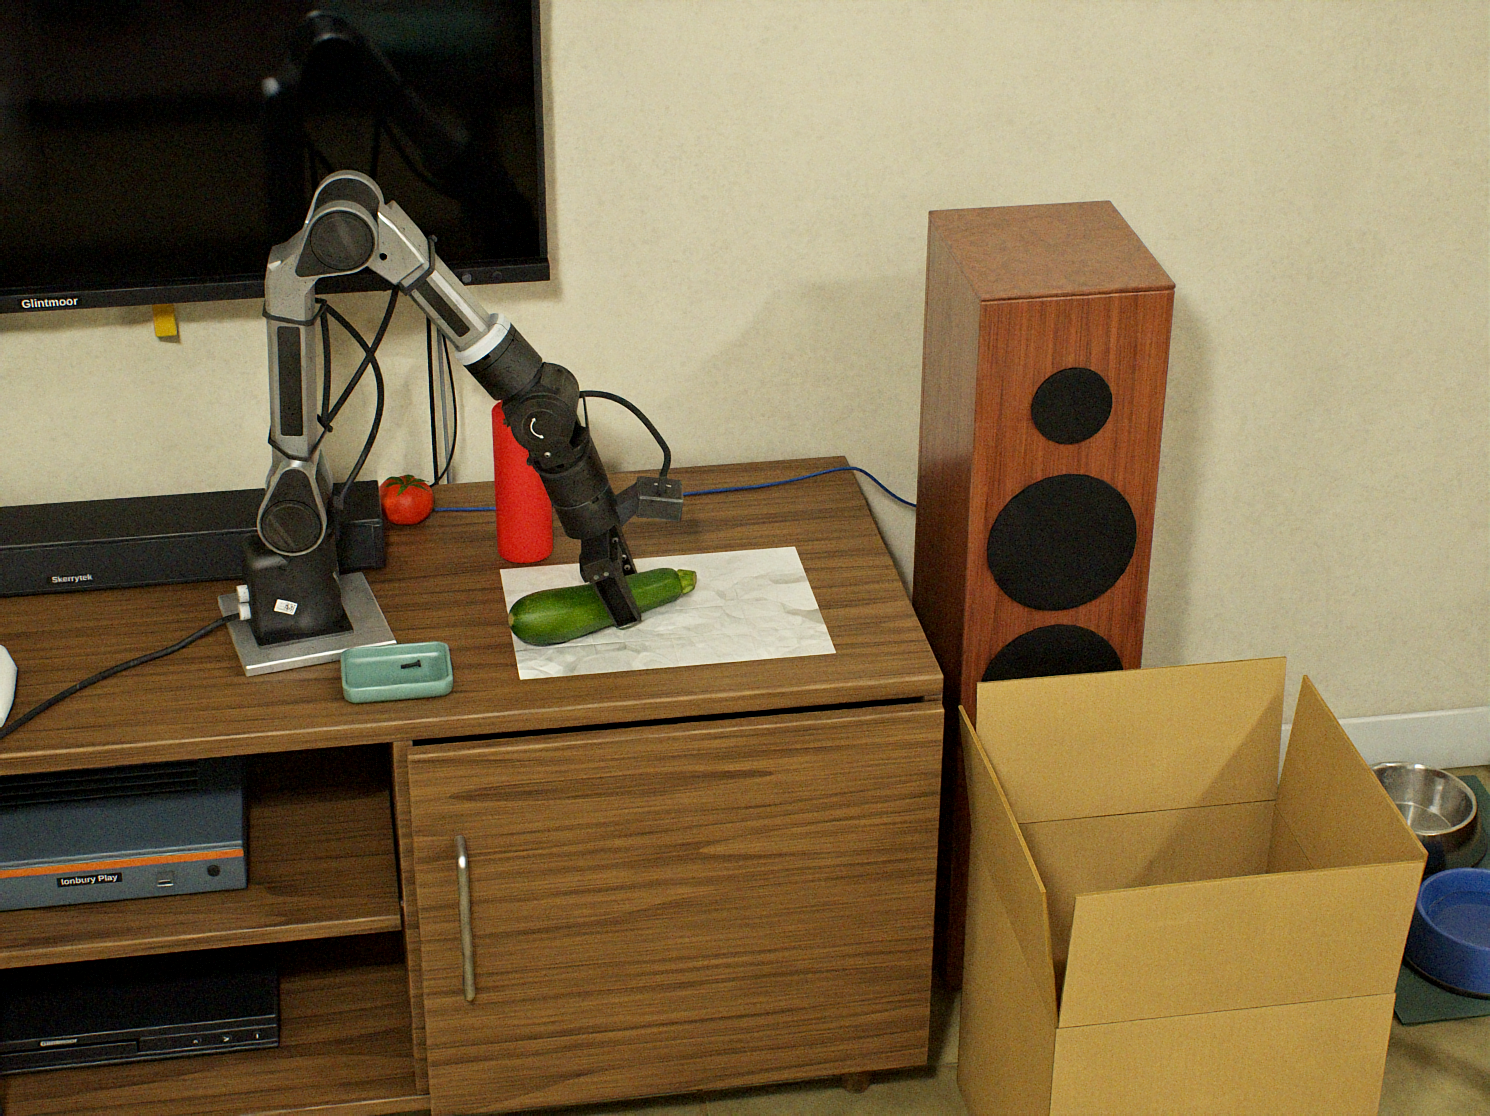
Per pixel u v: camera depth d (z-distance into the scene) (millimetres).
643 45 2664
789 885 2521
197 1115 2566
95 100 2481
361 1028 2682
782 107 2721
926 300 2709
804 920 2544
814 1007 2597
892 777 2482
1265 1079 2396
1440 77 2831
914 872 2539
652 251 2772
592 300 2787
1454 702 3235
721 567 2637
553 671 2462
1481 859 3088
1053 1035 2337
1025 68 2745
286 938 2513
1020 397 2540
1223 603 3107
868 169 2769
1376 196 2886
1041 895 2259
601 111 2690
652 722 2802
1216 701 2583
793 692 2442
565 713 2410
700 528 2709
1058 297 2497
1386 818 2383
